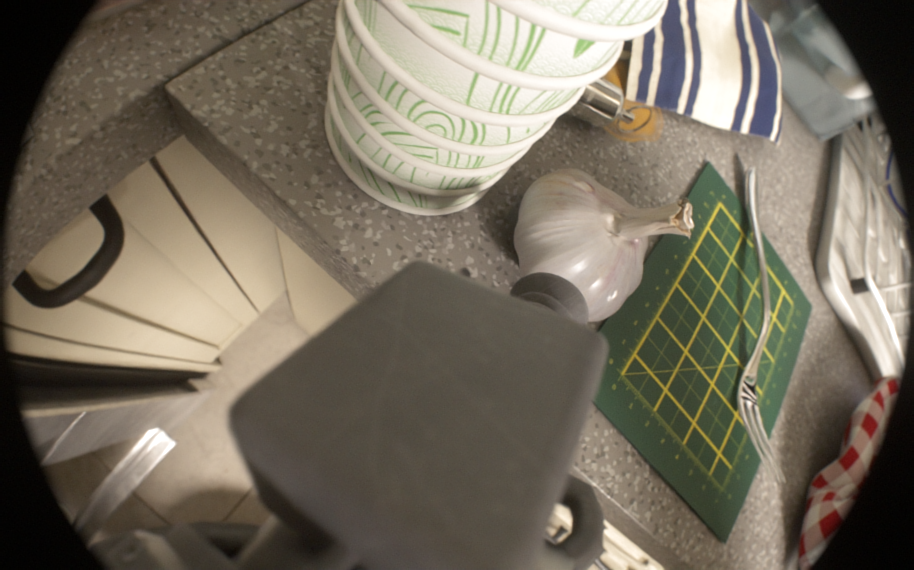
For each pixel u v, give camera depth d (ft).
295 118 0.503
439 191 0.472
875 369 0.879
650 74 0.737
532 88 0.298
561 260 0.450
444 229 0.543
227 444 2.838
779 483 0.677
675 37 0.739
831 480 0.670
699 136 0.813
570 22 0.237
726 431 0.639
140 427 1.533
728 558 0.594
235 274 1.660
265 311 3.155
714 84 0.778
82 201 0.475
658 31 0.729
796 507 0.685
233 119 0.474
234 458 2.833
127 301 1.089
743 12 0.804
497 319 0.164
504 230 0.577
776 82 0.789
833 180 1.005
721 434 0.633
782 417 0.716
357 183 0.503
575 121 0.682
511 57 0.275
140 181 0.740
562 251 0.450
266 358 3.080
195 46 0.475
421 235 0.529
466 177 0.436
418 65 0.305
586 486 0.238
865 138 1.089
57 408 0.860
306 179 0.490
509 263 0.567
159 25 0.463
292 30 0.530
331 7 0.561
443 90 0.318
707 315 0.681
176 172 0.822
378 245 0.504
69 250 0.722
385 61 0.311
